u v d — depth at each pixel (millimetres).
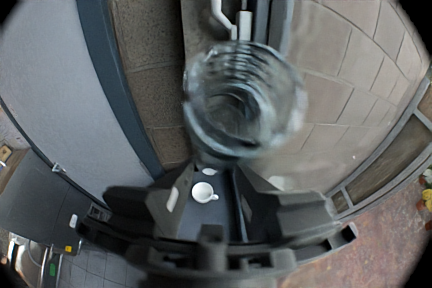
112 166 564
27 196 320
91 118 352
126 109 340
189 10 152
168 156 543
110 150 477
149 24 202
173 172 92
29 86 184
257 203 69
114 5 147
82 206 824
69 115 324
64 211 612
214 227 52
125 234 53
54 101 267
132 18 182
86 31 157
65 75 222
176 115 399
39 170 454
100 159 520
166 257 55
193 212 396
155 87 325
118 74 261
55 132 365
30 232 260
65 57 185
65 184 683
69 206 677
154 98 349
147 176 635
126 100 319
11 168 261
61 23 114
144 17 187
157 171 587
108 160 527
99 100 310
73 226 656
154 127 431
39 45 118
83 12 120
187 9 151
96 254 908
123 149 477
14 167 270
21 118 253
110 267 845
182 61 282
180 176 88
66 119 332
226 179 480
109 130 400
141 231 50
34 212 343
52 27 107
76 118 339
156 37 228
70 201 700
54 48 152
